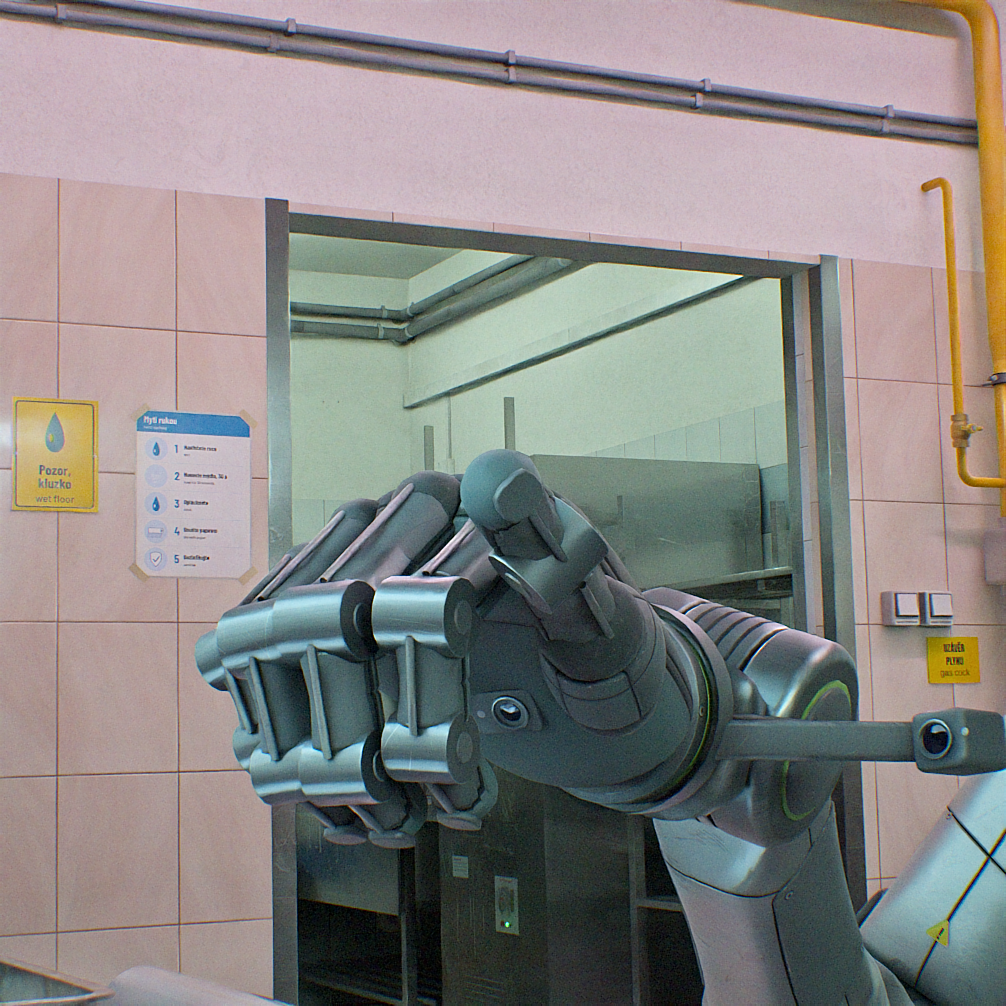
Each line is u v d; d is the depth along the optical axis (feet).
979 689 14.114
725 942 2.400
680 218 13.488
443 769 1.485
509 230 12.878
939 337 14.335
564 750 1.859
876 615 13.796
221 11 12.186
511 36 13.073
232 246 12.020
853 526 13.800
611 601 1.587
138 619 11.490
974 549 14.244
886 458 13.996
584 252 13.436
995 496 14.387
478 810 1.544
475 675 1.821
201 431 11.790
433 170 12.700
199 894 11.455
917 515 14.056
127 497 11.548
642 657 1.645
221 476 11.812
